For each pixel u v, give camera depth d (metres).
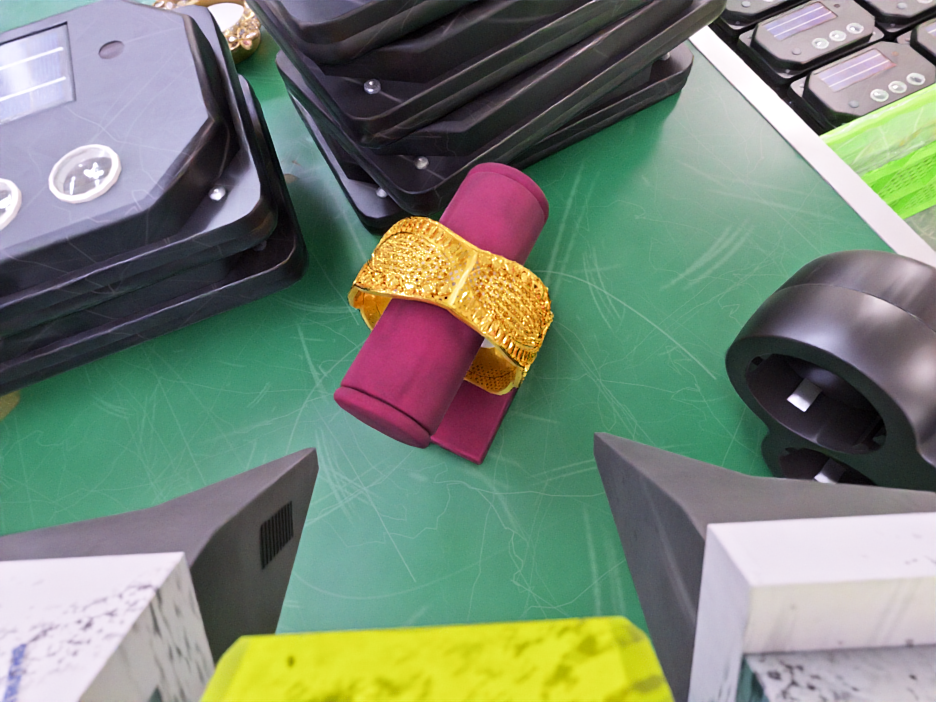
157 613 0.065
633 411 0.220
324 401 0.233
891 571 0.061
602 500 0.208
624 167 0.268
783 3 0.874
